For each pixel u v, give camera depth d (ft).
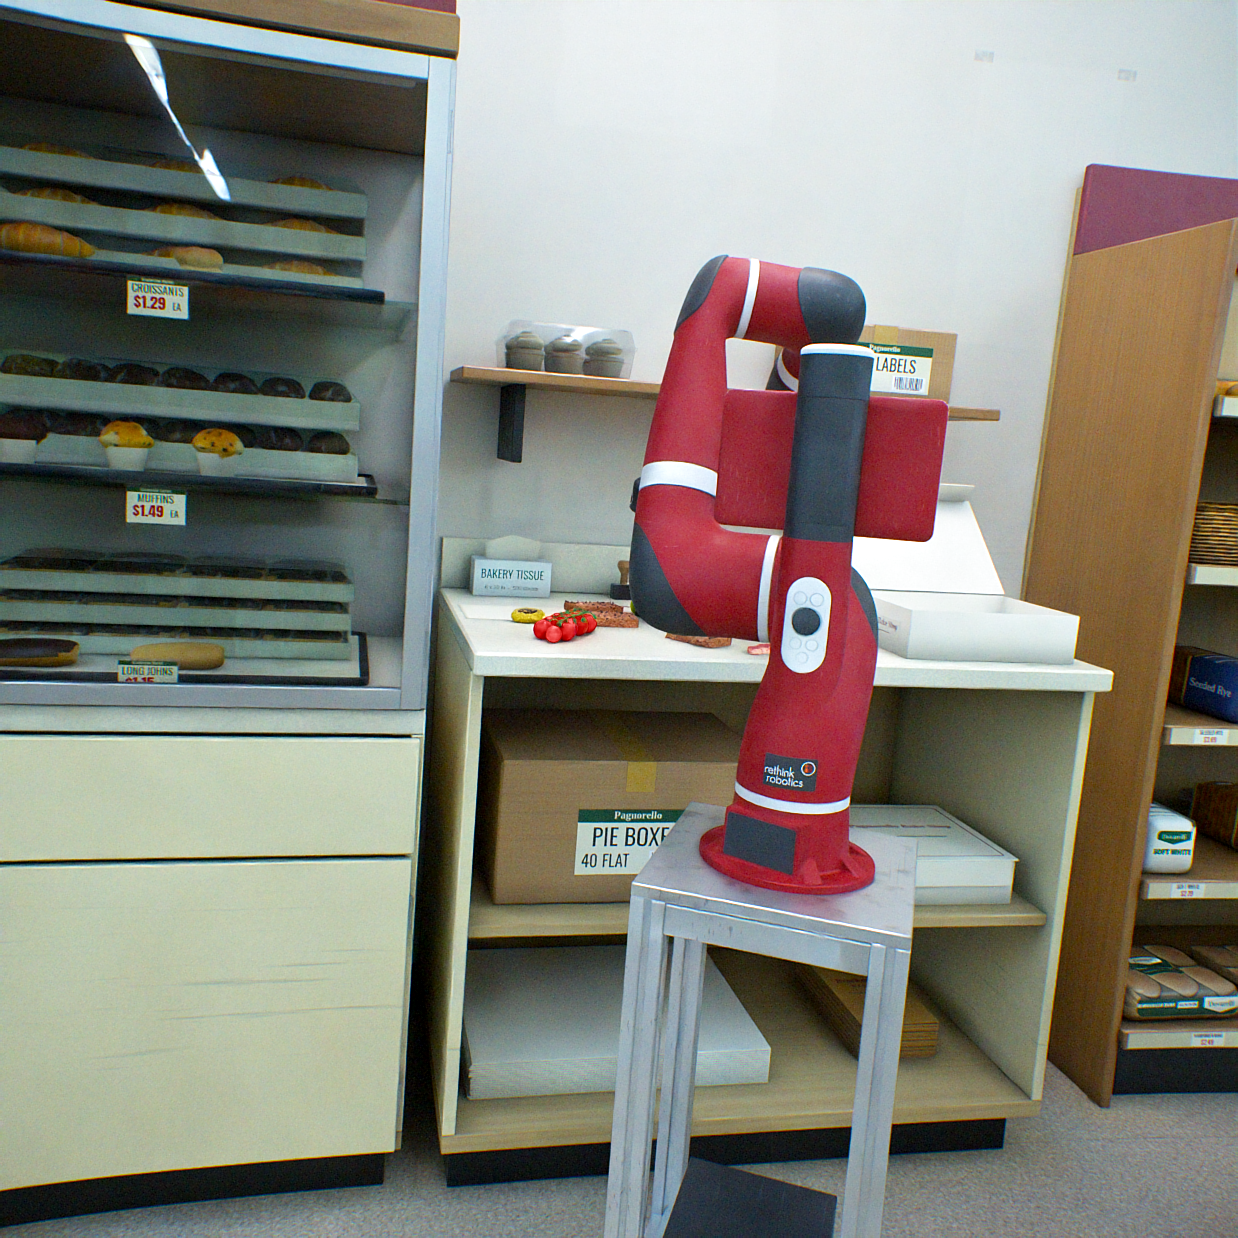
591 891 6.030
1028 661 6.074
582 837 5.968
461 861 5.536
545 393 7.301
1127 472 7.201
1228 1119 7.306
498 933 5.707
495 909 5.885
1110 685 6.014
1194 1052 7.501
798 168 7.424
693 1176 4.965
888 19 7.398
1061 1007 7.645
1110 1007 7.180
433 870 6.884
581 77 7.043
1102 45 7.737
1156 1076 7.468
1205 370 6.604
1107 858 7.244
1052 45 7.663
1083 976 7.436
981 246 7.782
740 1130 6.112
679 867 4.309
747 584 4.438
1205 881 7.106
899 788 8.080
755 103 7.298
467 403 7.204
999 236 7.798
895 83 7.474
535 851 5.928
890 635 6.092
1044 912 6.417
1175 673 7.574
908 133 7.546
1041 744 6.494
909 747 7.961
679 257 7.349
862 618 4.361
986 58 7.579
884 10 7.383
